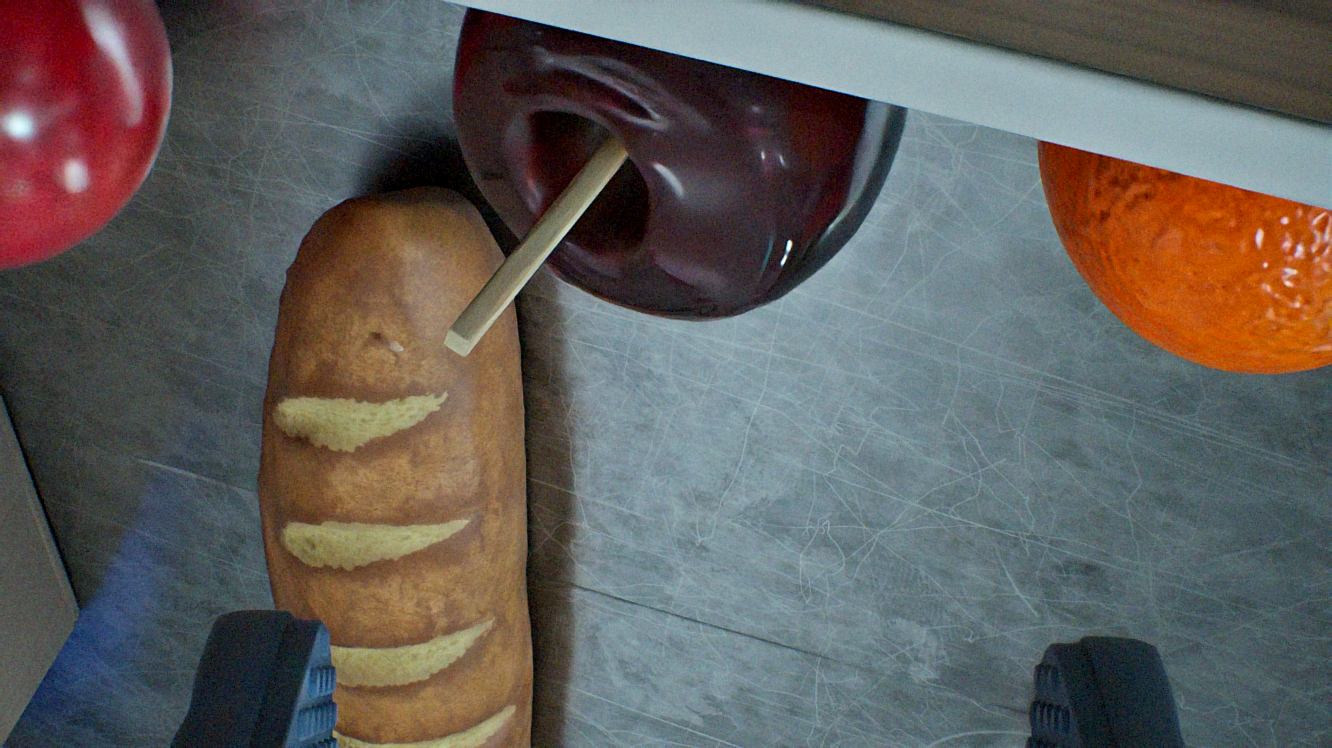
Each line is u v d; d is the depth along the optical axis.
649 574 0.726
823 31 0.332
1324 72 0.306
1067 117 0.328
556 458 0.702
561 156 0.495
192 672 0.868
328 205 0.658
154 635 0.859
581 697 0.788
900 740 0.742
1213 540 0.628
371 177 0.643
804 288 0.616
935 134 0.563
